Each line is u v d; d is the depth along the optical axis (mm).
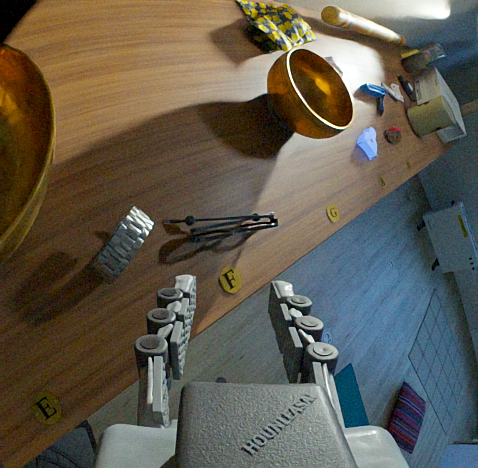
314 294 1638
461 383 2943
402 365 2134
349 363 1733
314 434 54
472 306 3226
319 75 492
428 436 2287
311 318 167
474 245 2532
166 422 96
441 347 2664
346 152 596
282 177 459
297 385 68
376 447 76
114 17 286
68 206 244
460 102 2452
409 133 871
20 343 189
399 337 2162
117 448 59
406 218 2578
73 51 247
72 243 244
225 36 425
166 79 341
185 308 158
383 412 1885
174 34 355
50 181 232
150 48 326
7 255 146
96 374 237
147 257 299
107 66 282
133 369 265
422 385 2302
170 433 70
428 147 971
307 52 440
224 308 354
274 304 191
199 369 1121
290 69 470
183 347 144
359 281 1935
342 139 596
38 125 187
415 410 1981
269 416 57
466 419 2987
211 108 387
